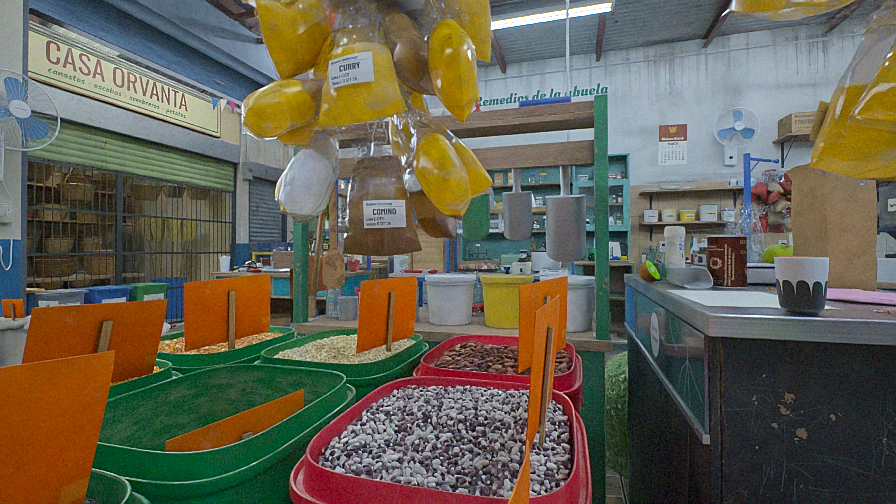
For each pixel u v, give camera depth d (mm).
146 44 3036
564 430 552
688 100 4447
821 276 513
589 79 4739
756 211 2449
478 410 606
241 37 3497
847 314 523
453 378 734
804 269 516
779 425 527
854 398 505
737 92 4318
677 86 4479
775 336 512
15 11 2285
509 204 1292
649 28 4214
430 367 807
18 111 2076
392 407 623
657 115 4532
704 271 914
